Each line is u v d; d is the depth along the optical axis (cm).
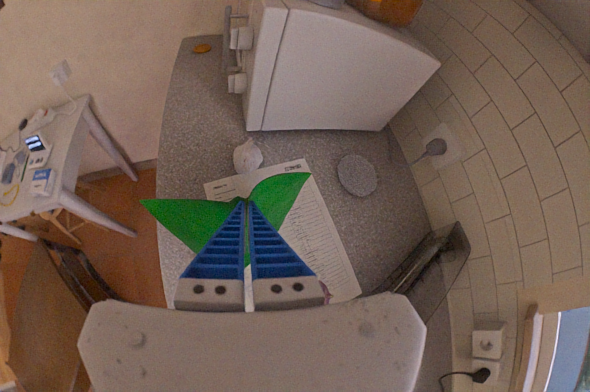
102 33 30.9
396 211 43.8
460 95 31.1
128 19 32.6
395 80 31.5
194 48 46.3
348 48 23.9
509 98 19.9
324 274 34.7
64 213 86.4
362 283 35.8
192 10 41.5
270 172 38.8
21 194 26.6
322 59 25.6
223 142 38.6
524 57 12.6
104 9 23.4
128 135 84.7
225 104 42.1
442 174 41.5
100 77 46.4
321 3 19.6
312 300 7.2
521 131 19.5
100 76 46.0
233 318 5.6
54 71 26.1
